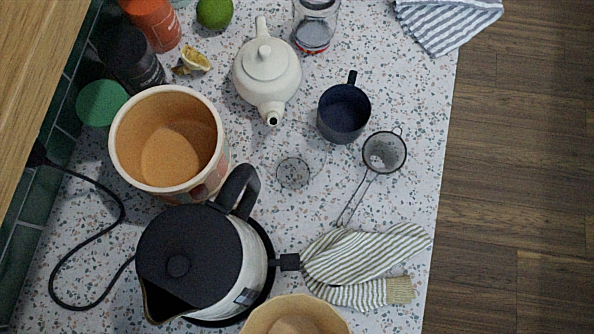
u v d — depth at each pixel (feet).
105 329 2.167
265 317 1.967
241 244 1.582
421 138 2.440
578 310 5.071
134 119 2.137
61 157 2.300
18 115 0.813
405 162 2.402
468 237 5.296
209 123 2.328
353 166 2.395
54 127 2.191
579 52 5.976
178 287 1.522
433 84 2.529
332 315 1.882
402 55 2.579
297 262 2.125
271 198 2.347
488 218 5.359
